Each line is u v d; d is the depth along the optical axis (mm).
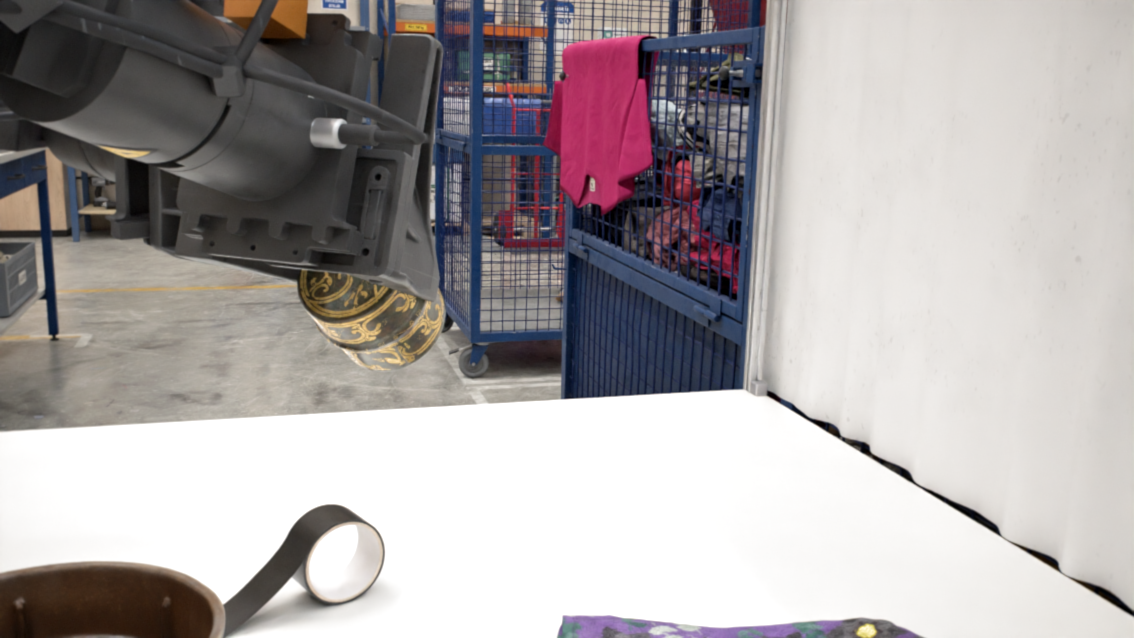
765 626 813
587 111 2644
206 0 584
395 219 417
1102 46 906
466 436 1286
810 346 1396
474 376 4466
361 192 427
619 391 2606
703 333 2056
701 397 1478
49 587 558
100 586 563
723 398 1476
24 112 329
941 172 1125
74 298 5858
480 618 846
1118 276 889
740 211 2019
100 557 935
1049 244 962
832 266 1345
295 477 1138
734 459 1231
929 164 1148
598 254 2660
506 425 1333
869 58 1248
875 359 1276
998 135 1035
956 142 1089
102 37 309
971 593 912
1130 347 889
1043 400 981
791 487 1147
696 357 2128
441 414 1370
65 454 1188
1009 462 1026
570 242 2902
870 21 1247
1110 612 884
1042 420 984
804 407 1418
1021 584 931
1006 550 1001
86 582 562
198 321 5380
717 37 1925
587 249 2737
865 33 1264
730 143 1981
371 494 1096
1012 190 1024
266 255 422
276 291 6206
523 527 1024
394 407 4030
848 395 1311
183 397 4085
